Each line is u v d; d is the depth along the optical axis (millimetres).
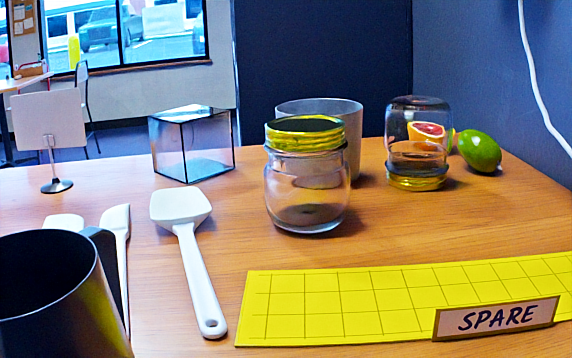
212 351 297
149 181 603
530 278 347
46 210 524
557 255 374
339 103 604
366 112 1054
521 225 440
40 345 151
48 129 572
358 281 366
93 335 171
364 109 1051
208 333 306
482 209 481
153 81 4781
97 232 220
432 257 397
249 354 294
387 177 561
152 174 628
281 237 447
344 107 601
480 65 727
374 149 690
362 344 297
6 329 144
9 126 4707
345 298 345
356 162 560
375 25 991
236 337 307
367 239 435
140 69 4721
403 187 539
